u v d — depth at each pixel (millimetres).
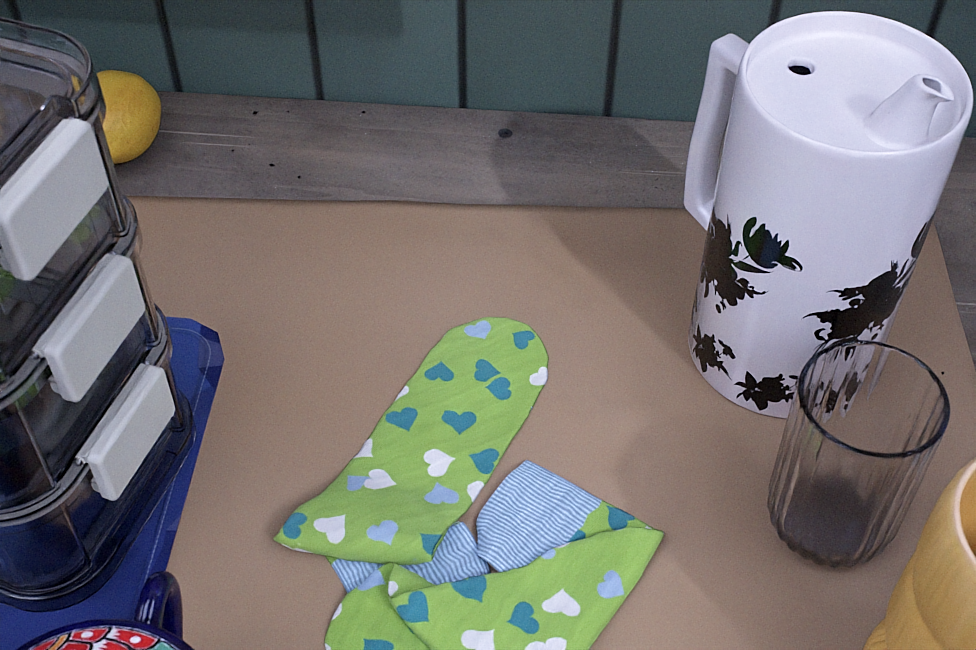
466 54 818
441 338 714
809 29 609
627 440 670
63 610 601
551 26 796
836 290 603
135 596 606
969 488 485
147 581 522
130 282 537
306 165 806
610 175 803
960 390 694
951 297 739
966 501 494
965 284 746
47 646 487
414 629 584
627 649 593
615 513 638
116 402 577
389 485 643
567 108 843
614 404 685
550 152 817
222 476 653
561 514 637
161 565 617
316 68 837
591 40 801
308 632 596
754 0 771
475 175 802
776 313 623
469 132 829
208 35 821
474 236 767
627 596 611
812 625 602
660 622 601
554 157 814
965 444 671
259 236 765
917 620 484
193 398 683
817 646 595
